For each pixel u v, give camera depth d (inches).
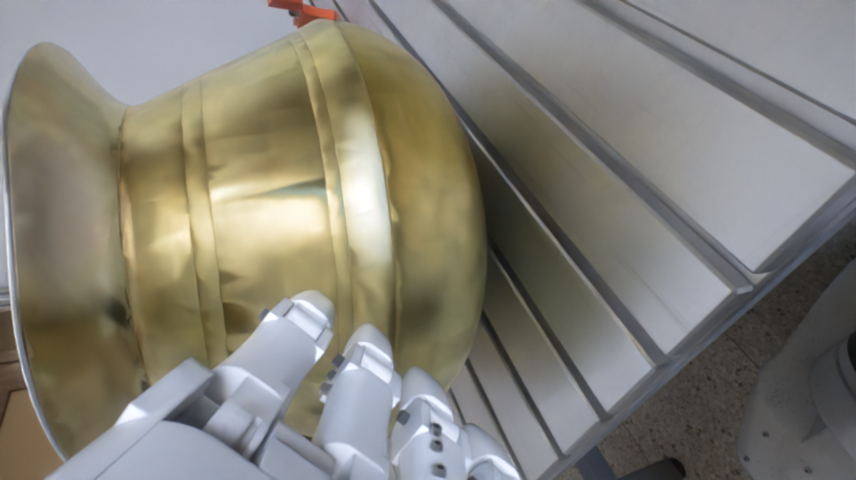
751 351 32.58
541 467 11.21
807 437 16.92
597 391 9.13
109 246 7.93
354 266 7.81
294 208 7.86
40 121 7.51
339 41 9.09
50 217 7.14
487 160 12.09
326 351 8.26
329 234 7.80
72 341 7.38
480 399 13.84
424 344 8.59
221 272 7.99
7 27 26.78
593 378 9.19
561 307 9.89
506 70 11.06
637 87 7.53
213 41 31.20
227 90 9.00
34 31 27.36
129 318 8.21
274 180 7.96
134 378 8.76
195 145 8.38
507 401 12.39
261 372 2.69
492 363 12.94
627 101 7.75
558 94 9.31
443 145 8.84
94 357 7.82
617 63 7.86
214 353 8.48
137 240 8.09
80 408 7.75
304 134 8.11
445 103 9.79
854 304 16.88
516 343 11.69
